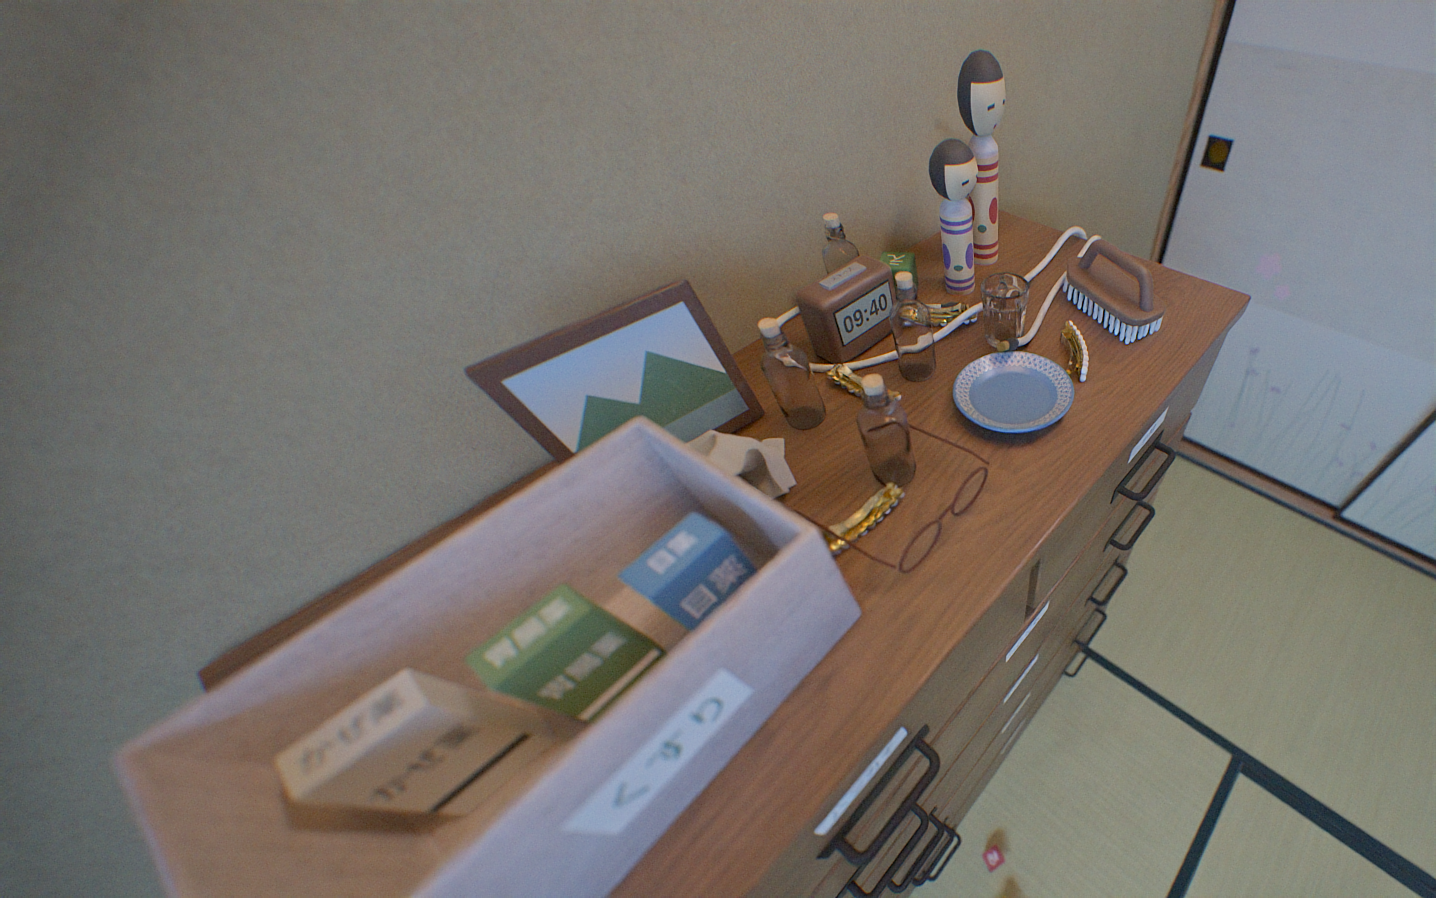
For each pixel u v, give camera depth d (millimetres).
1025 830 1148
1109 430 467
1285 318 1334
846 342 503
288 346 309
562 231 383
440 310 352
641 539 360
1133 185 1090
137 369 273
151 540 305
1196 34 978
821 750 310
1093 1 709
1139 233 1246
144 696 334
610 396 383
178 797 206
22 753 307
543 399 356
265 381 308
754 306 537
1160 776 1209
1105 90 837
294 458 334
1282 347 1388
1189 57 1002
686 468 324
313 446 338
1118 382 505
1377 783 1197
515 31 316
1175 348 536
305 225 292
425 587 267
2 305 237
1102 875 1098
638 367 387
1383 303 1181
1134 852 1122
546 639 256
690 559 283
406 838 271
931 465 444
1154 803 1176
